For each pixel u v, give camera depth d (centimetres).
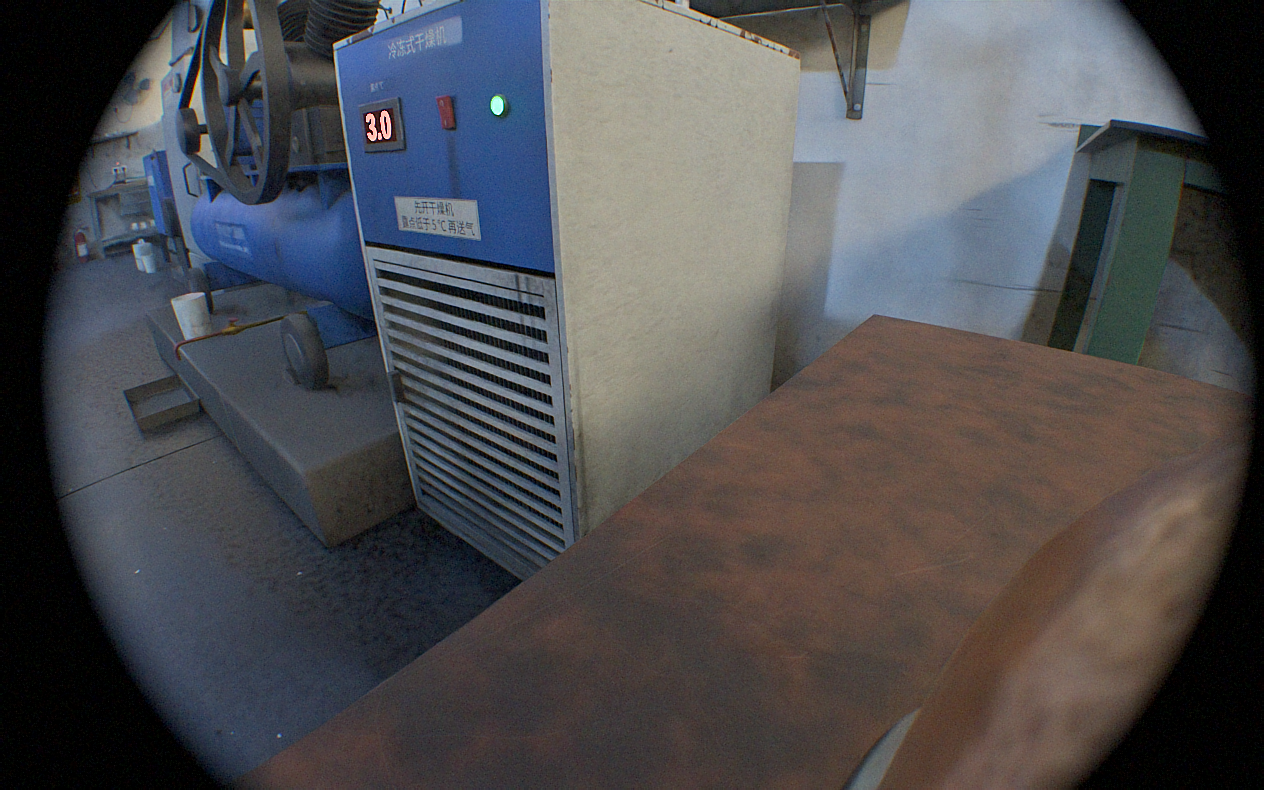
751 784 10.3
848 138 124.7
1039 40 93.8
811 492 20.1
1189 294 91.5
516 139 54.6
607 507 75.6
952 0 100.8
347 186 112.6
